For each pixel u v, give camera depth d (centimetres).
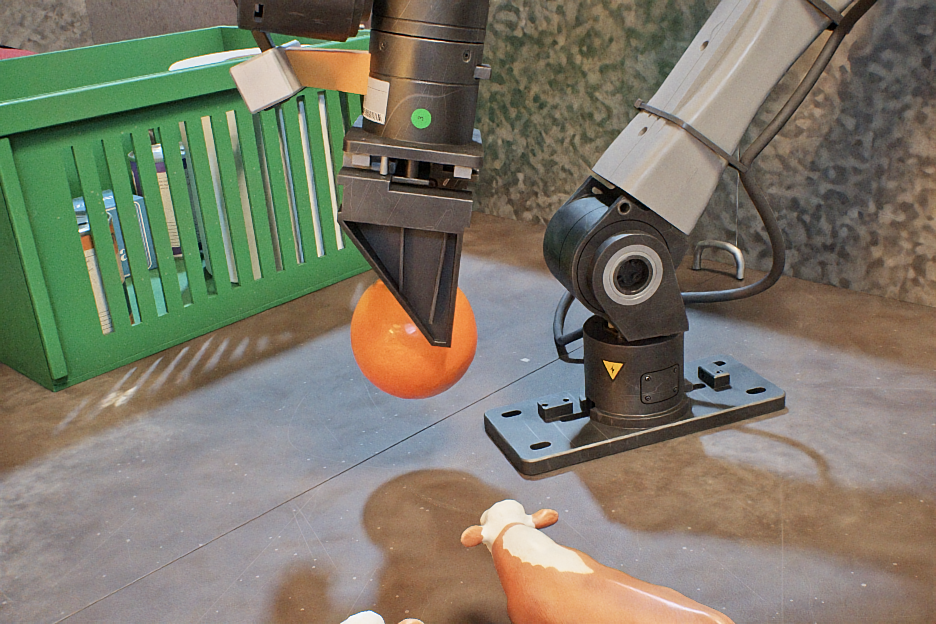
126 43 102.9
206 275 97.4
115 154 75.4
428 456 62.7
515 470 60.4
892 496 54.8
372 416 68.3
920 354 70.9
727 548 51.6
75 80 99.9
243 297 86.7
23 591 52.7
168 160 78.7
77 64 99.7
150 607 50.7
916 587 47.7
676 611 36.8
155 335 81.2
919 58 73.3
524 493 57.9
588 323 63.9
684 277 88.7
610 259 56.5
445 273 53.7
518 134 104.9
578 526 54.4
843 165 80.2
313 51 52.4
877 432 61.3
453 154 50.5
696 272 89.6
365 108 53.5
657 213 57.5
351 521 56.6
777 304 81.3
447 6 50.2
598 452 60.8
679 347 61.6
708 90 56.0
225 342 82.7
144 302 79.8
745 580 49.1
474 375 73.2
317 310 88.0
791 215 85.0
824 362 70.8
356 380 73.9
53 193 72.5
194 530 56.9
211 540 55.9
